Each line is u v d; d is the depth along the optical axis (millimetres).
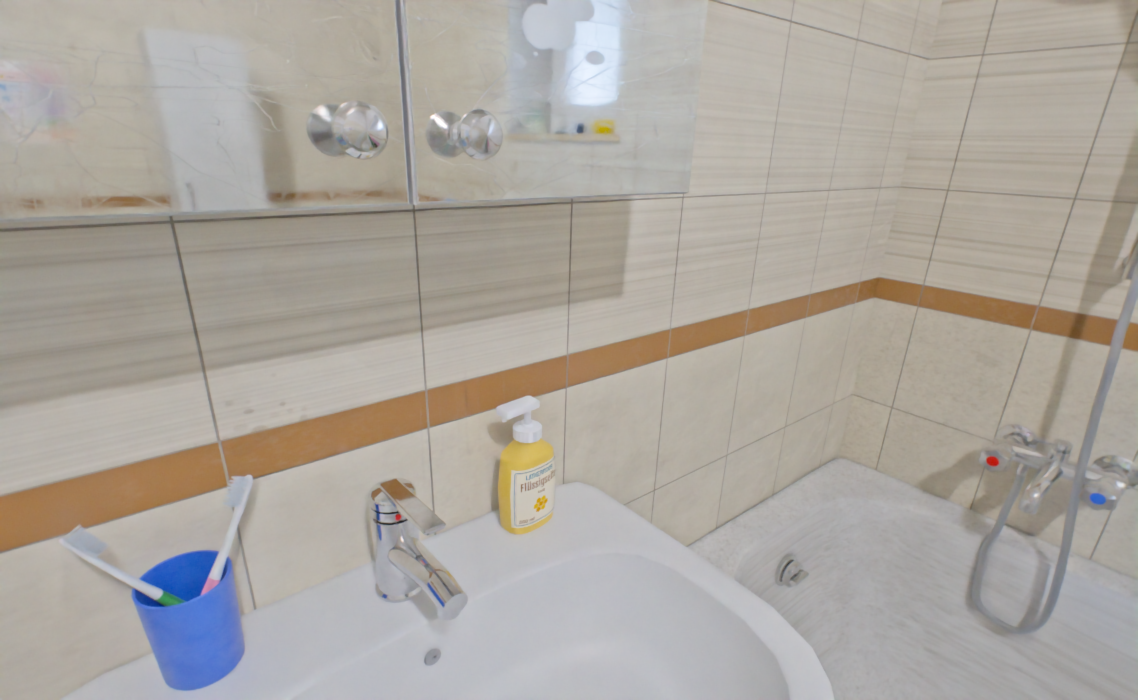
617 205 733
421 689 589
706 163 815
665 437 953
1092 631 1054
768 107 864
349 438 596
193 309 474
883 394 1334
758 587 1132
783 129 904
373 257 556
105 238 425
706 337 940
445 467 686
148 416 477
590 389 804
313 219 511
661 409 923
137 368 462
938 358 1228
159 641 471
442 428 666
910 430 1304
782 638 567
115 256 432
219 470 524
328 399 570
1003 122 1061
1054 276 1050
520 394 724
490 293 652
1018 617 1138
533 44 427
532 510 699
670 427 954
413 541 575
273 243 497
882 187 1170
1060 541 1127
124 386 460
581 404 802
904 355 1281
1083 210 1001
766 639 567
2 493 432
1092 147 976
